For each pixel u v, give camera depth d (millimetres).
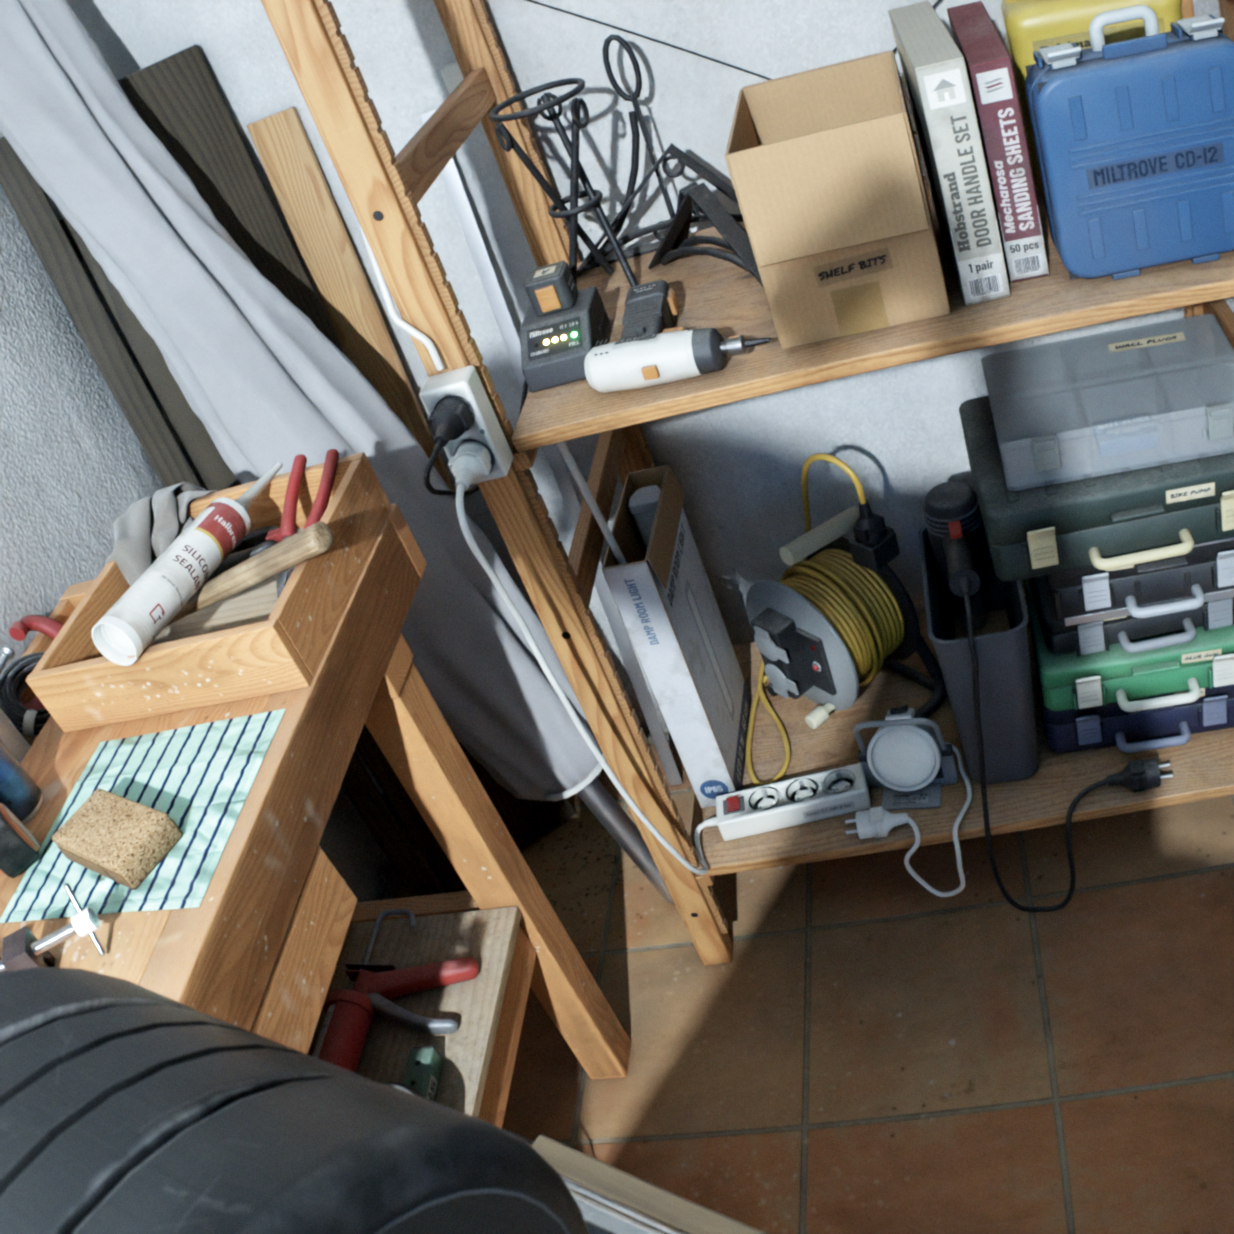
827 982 1693
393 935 1465
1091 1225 1299
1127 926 1598
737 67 1470
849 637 1635
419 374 1812
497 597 1685
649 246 1566
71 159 1386
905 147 1069
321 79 1036
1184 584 1379
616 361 1222
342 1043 1291
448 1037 1316
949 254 1255
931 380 1733
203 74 1519
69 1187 154
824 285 1172
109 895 943
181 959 860
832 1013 1650
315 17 1001
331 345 1569
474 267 1696
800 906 1815
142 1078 179
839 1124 1515
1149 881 1643
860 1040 1602
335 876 1067
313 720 1079
